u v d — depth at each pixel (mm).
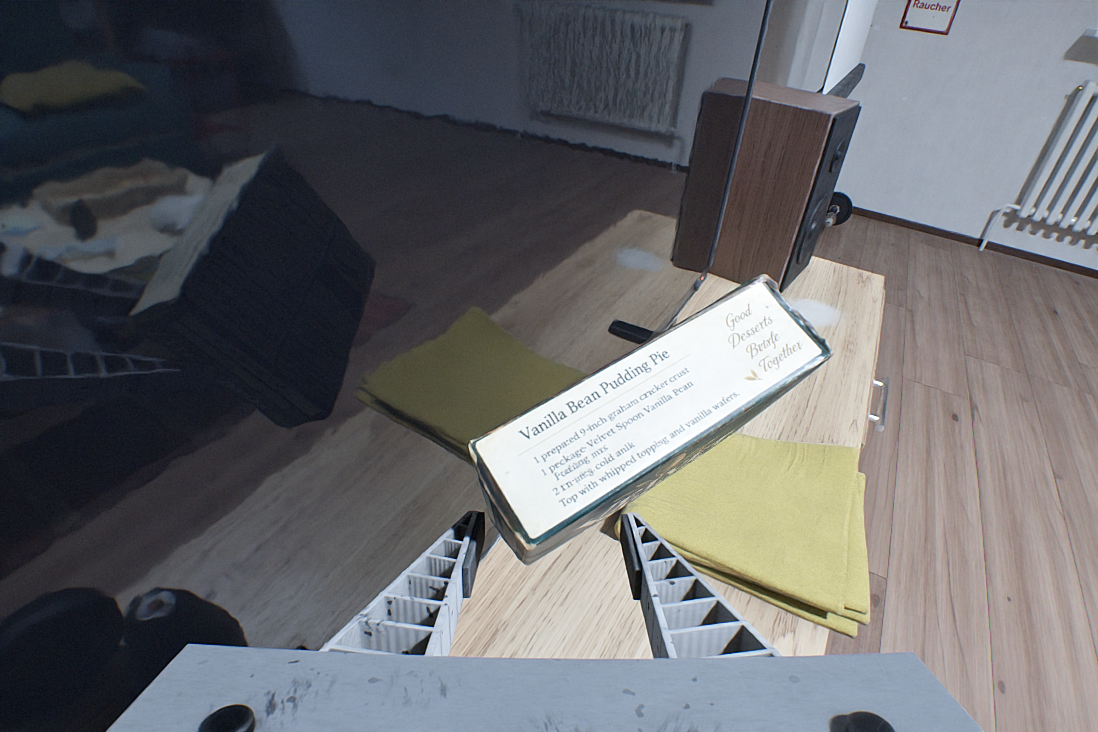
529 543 138
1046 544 1121
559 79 249
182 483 149
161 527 147
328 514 211
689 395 156
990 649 926
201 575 165
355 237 176
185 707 68
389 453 234
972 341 1799
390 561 265
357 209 172
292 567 202
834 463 505
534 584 425
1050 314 2013
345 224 170
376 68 159
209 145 124
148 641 155
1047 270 2371
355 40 149
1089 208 2159
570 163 287
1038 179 2207
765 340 165
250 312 151
